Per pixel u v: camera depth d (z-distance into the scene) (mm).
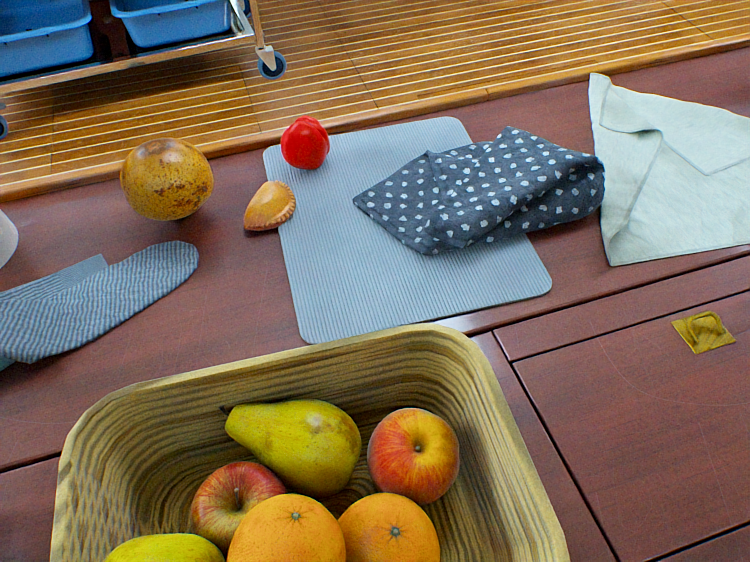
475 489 449
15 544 443
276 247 634
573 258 619
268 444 424
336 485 424
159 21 1880
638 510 454
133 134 1943
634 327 562
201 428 459
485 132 758
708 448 485
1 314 543
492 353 545
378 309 575
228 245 637
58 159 1865
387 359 464
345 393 475
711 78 831
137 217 666
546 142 665
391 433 423
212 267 617
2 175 1819
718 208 662
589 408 509
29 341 531
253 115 2002
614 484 467
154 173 585
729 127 751
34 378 534
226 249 633
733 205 665
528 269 605
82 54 1871
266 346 553
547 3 2484
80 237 647
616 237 635
